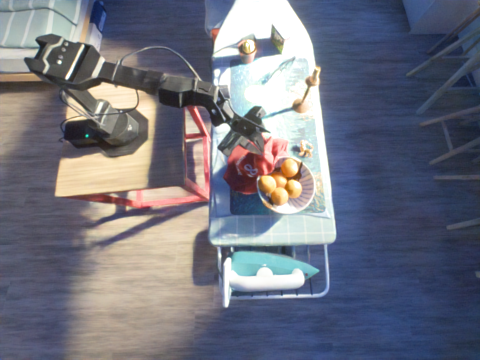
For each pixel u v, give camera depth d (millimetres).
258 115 539
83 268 1375
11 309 1313
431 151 1586
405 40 1866
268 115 728
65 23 1414
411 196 1495
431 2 1627
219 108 494
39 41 440
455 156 1574
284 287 480
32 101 1711
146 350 1254
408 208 1473
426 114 1669
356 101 1703
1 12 1359
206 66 1798
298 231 626
